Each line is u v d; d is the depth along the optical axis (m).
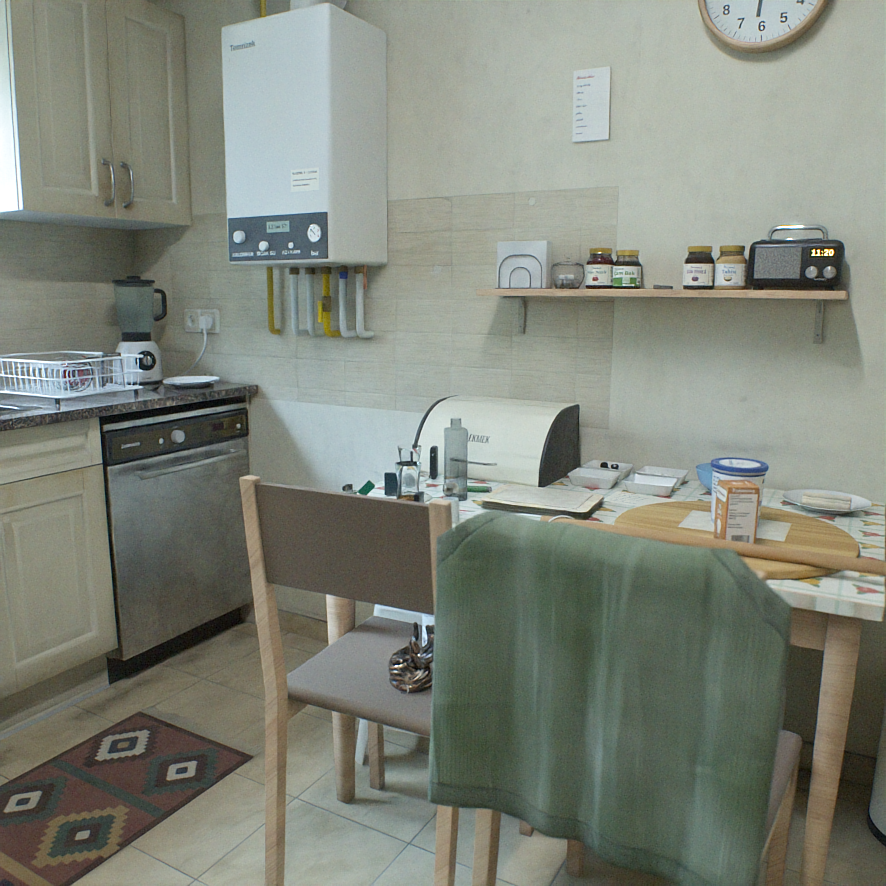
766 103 1.828
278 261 2.262
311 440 2.682
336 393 2.597
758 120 1.843
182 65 2.674
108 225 2.753
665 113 1.945
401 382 2.463
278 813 1.525
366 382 2.530
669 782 0.987
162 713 2.288
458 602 1.117
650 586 0.957
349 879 1.636
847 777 1.972
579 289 1.954
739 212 1.898
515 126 2.144
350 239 2.230
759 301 1.909
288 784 1.963
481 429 2.044
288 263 2.258
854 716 1.950
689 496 1.870
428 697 1.496
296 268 2.511
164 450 2.452
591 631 1.022
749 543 1.370
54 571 2.168
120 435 2.301
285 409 2.717
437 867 1.370
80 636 2.270
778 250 1.788
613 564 0.982
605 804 1.034
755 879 0.918
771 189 1.854
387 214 2.391
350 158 2.192
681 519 1.603
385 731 2.215
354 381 2.553
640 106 1.972
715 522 1.452
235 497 2.756
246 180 2.270
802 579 1.313
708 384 2.002
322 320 2.460
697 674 0.945
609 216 2.058
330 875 1.647
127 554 2.369
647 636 0.969
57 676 2.277
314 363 2.622
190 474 2.562
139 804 1.865
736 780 0.921
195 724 2.233
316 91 2.102
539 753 1.087
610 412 2.144
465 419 2.087
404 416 2.478
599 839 1.051
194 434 2.555
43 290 2.663
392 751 2.115
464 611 1.115
